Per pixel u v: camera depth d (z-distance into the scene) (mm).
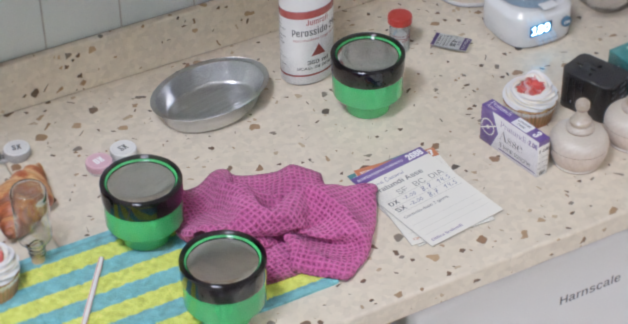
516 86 1978
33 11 1960
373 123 1990
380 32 2148
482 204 1858
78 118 2005
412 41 2131
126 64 2060
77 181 1906
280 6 1994
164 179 1774
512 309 1880
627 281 1963
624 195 1874
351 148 1950
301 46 2015
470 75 2068
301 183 1874
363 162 1929
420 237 1815
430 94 2036
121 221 1759
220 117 1961
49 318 1717
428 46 2121
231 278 1646
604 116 1942
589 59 1999
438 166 1914
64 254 1798
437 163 1919
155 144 1961
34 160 1939
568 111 2005
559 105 2015
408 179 1896
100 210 1864
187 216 1825
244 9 2105
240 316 1664
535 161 1889
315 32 2009
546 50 2110
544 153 1887
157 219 1757
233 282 1643
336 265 1765
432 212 1848
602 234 1853
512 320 1892
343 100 1973
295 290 1747
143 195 1752
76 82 2037
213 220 1798
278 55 2108
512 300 1871
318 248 1792
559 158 1895
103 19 2016
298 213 1791
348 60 1958
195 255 1674
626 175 1903
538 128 1978
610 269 1932
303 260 1767
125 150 1929
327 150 1948
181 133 1978
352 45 1984
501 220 1842
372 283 1761
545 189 1885
